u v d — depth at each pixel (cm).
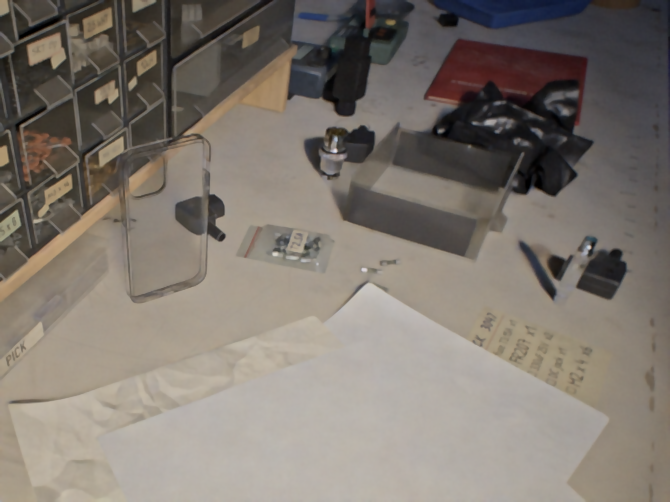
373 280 61.5
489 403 49.8
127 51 52.2
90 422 48.5
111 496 43.8
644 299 59.1
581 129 85.3
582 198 72.3
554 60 102.0
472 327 56.3
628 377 51.8
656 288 60.3
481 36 112.9
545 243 65.9
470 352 53.9
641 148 81.2
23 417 47.6
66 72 46.3
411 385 51.2
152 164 60.4
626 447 46.7
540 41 110.7
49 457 45.9
